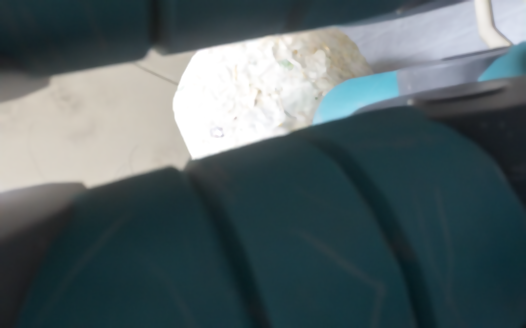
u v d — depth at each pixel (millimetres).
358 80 92
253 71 144
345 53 160
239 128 145
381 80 83
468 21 172
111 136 292
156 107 315
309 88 139
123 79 302
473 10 172
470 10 173
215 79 150
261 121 141
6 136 253
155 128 312
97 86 290
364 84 87
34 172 260
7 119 254
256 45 146
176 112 171
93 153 283
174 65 329
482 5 114
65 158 272
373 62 223
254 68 144
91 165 281
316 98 140
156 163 309
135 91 307
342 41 166
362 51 236
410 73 68
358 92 87
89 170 280
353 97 87
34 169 260
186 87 161
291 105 139
